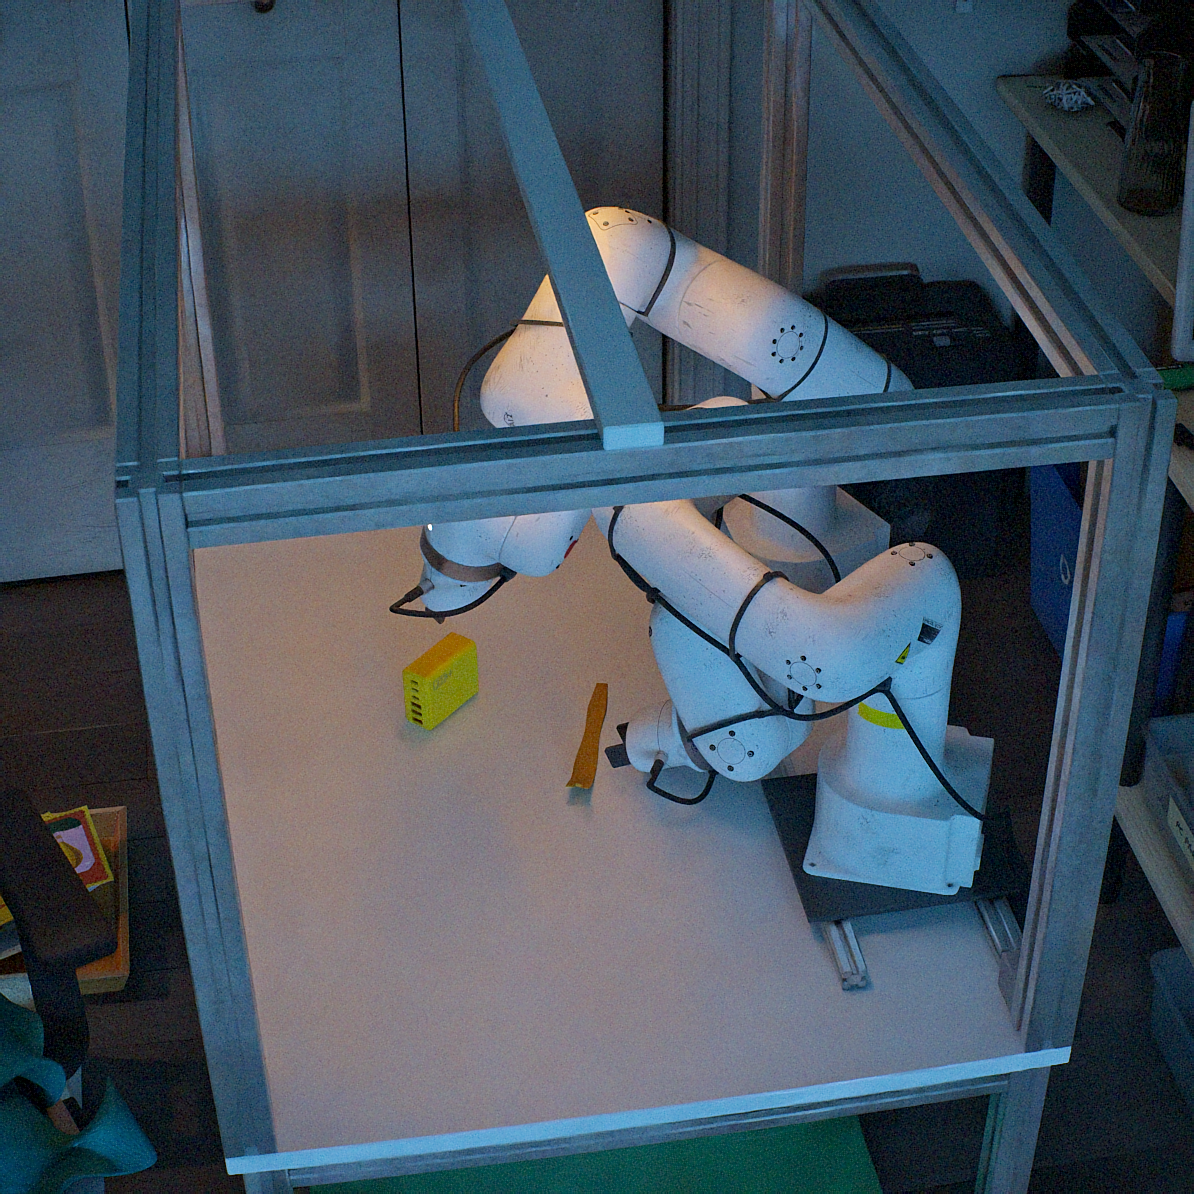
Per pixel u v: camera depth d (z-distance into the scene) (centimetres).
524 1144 170.9
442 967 181.1
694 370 343.1
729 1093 169.7
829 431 136.3
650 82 319.2
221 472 133.8
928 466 138.9
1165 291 271.1
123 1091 264.0
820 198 331.1
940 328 329.5
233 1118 162.0
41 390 330.7
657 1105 168.8
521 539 180.6
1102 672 150.9
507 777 200.4
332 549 229.8
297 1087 170.5
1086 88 311.7
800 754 202.5
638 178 327.7
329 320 332.6
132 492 131.6
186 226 221.3
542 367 179.5
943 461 138.8
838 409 138.4
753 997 178.0
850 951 179.4
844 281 332.9
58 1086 197.3
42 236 316.6
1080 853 161.7
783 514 193.2
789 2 218.9
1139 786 276.9
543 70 315.6
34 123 306.6
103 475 340.7
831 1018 175.9
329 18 305.4
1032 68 324.2
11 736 319.3
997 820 184.9
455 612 185.4
